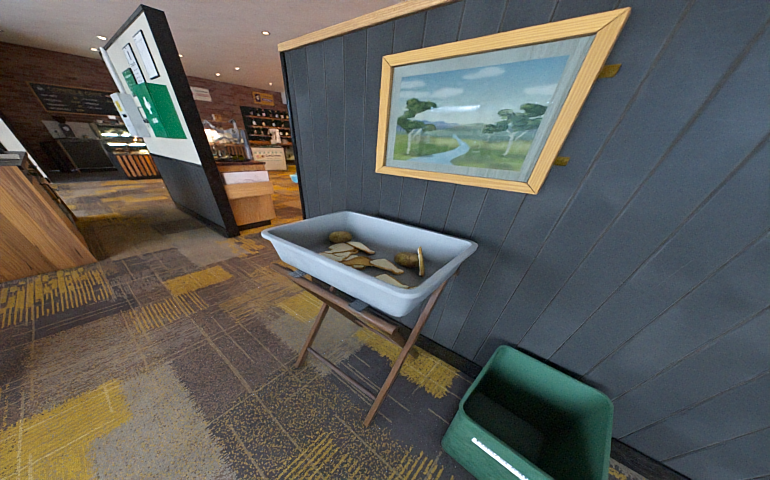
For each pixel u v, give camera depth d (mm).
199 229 2627
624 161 497
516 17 499
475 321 939
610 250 577
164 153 2557
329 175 1083
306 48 853
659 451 723
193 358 1119
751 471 602
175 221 2830
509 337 874
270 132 8000
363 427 880
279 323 1354
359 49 736
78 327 1263
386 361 1150
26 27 3876
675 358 594
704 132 421
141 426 853
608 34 420
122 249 2109
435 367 1131
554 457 730
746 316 489
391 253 856
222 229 2460
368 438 849
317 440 836
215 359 1119
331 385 1026
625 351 657
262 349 1183
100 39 4247
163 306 1444
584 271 631
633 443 762
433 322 1097
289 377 1051
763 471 587
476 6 530
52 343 1163
